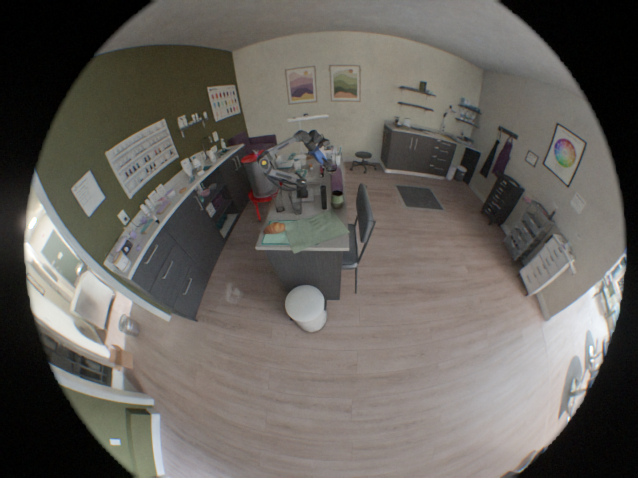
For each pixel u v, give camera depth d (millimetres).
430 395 800
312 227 925
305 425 750
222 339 1184
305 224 943
